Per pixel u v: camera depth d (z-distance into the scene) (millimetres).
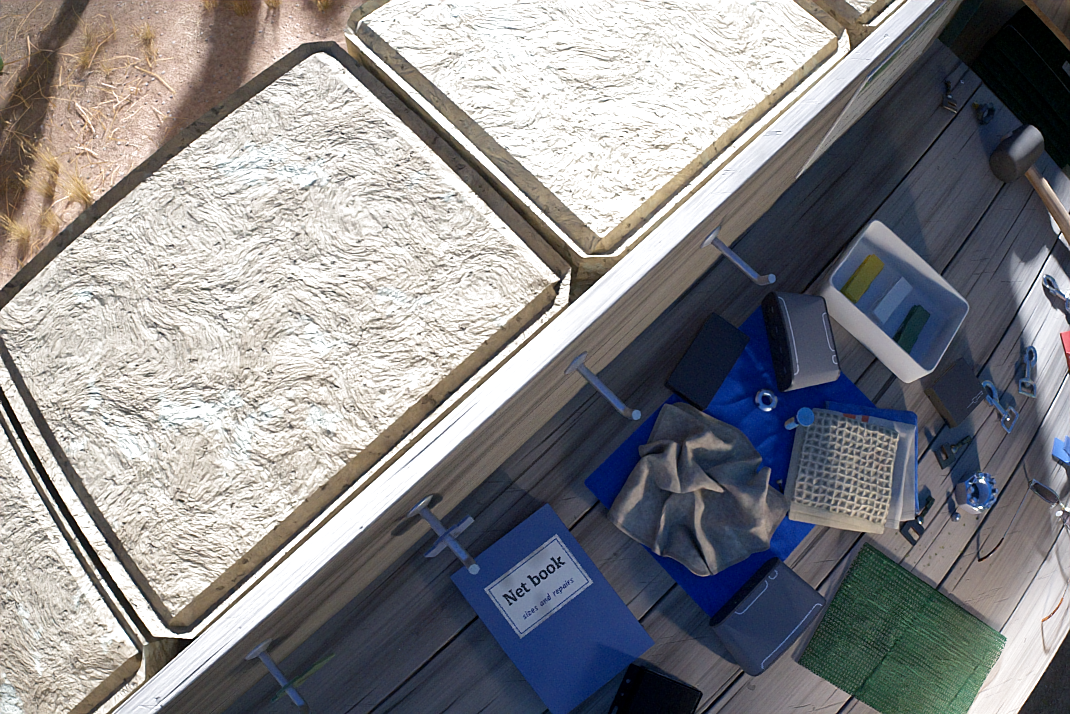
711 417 773
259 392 587
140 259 622
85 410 578
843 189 871
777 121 547
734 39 710
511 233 644
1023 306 829
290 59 700
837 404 771
